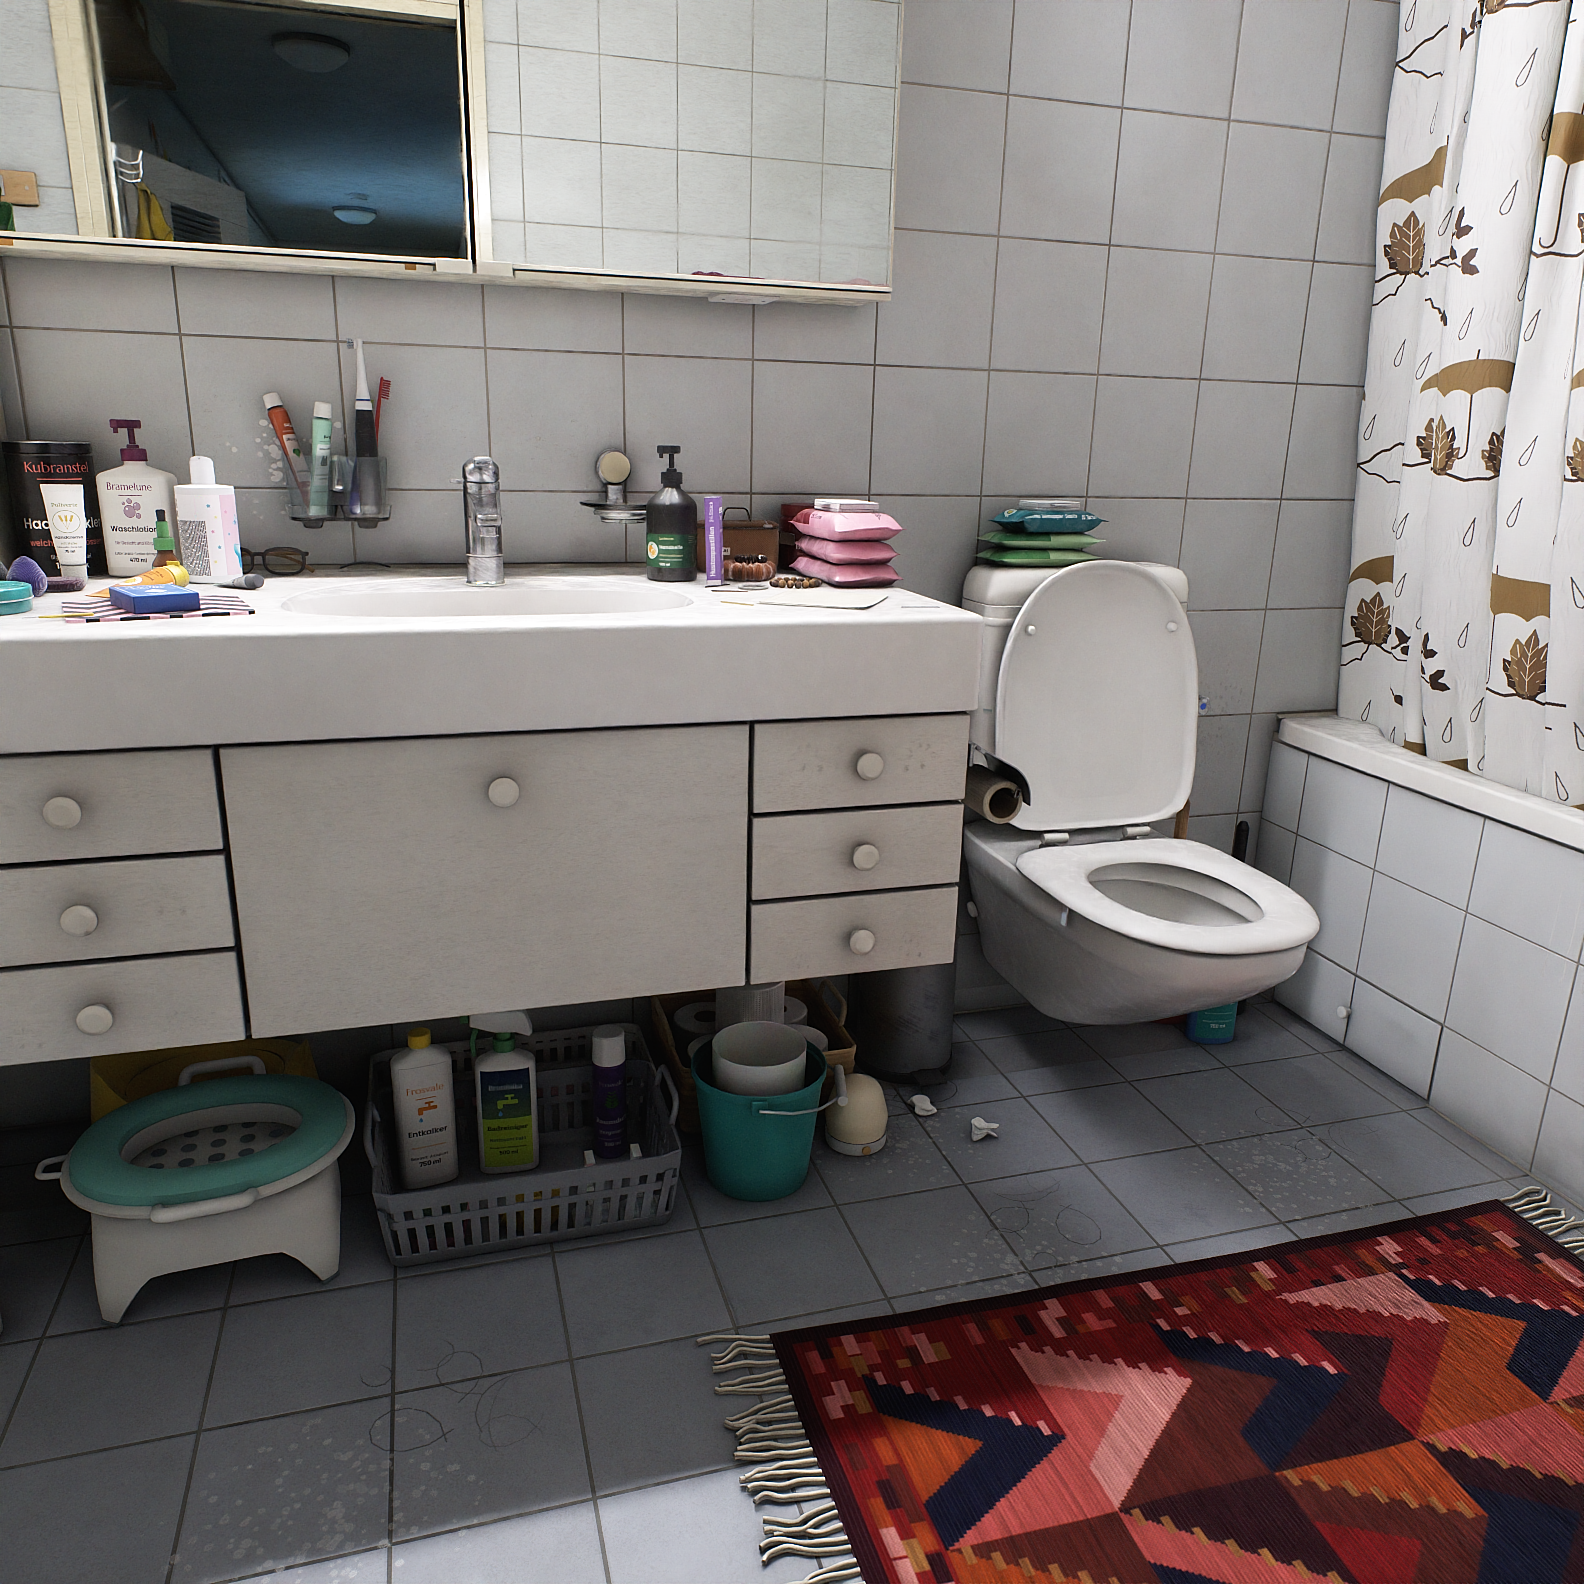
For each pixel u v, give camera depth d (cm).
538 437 178.3
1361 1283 157.1
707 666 136.2
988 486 201.1
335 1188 155.4
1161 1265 160.2
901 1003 199.7
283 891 131.0
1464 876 190.9
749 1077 166.4
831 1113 182.8
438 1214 154.1
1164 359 203.9
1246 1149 187.2
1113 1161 183.2
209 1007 132.2
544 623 130.4
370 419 165.4
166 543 147.0
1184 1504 123.6
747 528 180.1
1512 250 174.4
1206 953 162.8
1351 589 225.3
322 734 126.1
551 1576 114.5
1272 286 205.9
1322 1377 141.0
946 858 154.1
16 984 125.7
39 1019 127.4
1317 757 221.0
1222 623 222.0
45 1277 152.7
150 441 164.0
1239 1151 186.6
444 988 139.4
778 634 137.5
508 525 180.6
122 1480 123.7
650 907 144.1
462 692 129.1
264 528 171.1
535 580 171.0
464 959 139.2
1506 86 170.5
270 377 166.0
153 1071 178.8
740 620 136.5
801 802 146.0
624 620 133.4
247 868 129.2
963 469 199.0
